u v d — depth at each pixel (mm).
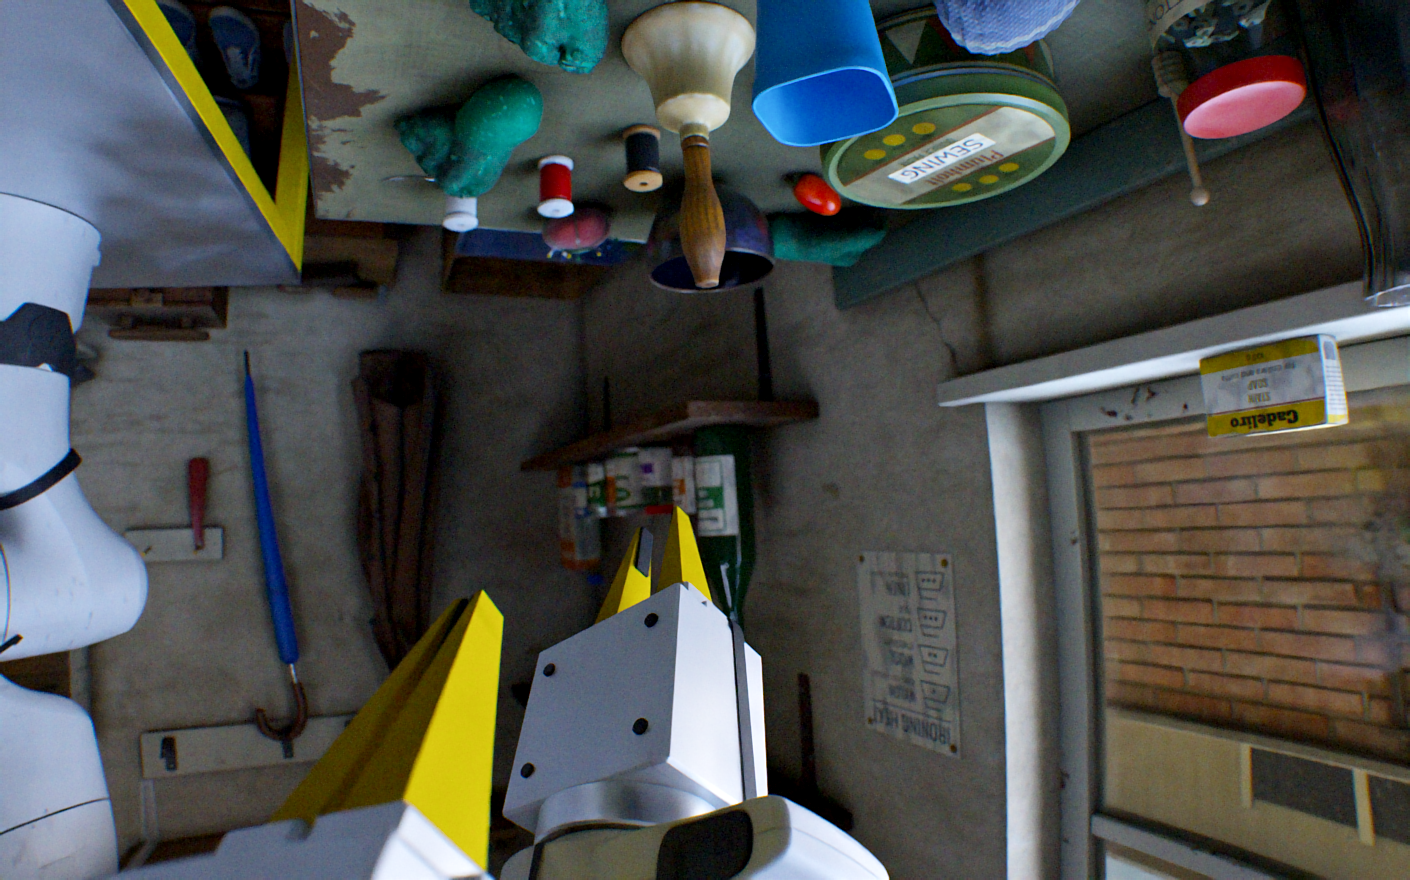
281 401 1514
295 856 78
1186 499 1921
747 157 569
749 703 280
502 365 1765
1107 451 2175
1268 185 422
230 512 1435
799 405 908
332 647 1501
